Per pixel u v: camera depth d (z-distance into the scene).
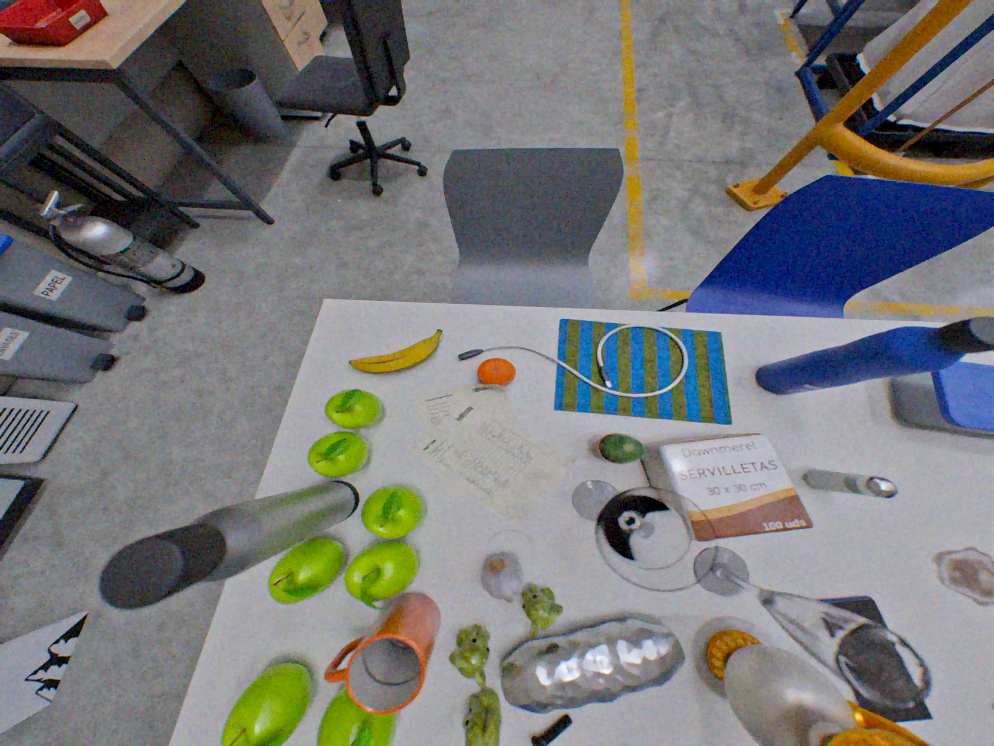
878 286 1.410
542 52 2.185
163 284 1.378
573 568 0.408
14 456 1.102
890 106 1.462
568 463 0.457
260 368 1.311
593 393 0.493
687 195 1.643
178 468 1.164
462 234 0.843
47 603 1.011
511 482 0.447
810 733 0.269
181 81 1.767
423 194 1.681
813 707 0.280
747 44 2.177
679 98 1.959
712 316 0.546
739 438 0.399
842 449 0.458
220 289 1.468
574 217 0.787
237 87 1.714
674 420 0.478
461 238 0.856
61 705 0.915
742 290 0.883
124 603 0.197
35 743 0.885
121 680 0.934
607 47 2.194
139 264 1.245
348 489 0.430
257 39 1.548
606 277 1.455
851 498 0.433
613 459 0.400
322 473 0.404
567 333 0.534
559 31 2.287
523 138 1.840
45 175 1.317
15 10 0.934
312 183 1.728
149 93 1.630
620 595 0.396
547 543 0.419
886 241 0.684
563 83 2.041
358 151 1.812
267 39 1.544
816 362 0.405
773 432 0.469
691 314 0.548
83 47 0.926
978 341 0.278
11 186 1.028
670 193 1.651
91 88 1.331
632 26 2.295
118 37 0.945
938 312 1.355
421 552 0.418
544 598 0.368
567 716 0.349
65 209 1.060
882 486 0.361
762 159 1.737
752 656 0.320
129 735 0.888
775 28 2.250
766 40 2.192
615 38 2.237
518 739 0.348
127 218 1.438
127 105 1.453
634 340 0.526
